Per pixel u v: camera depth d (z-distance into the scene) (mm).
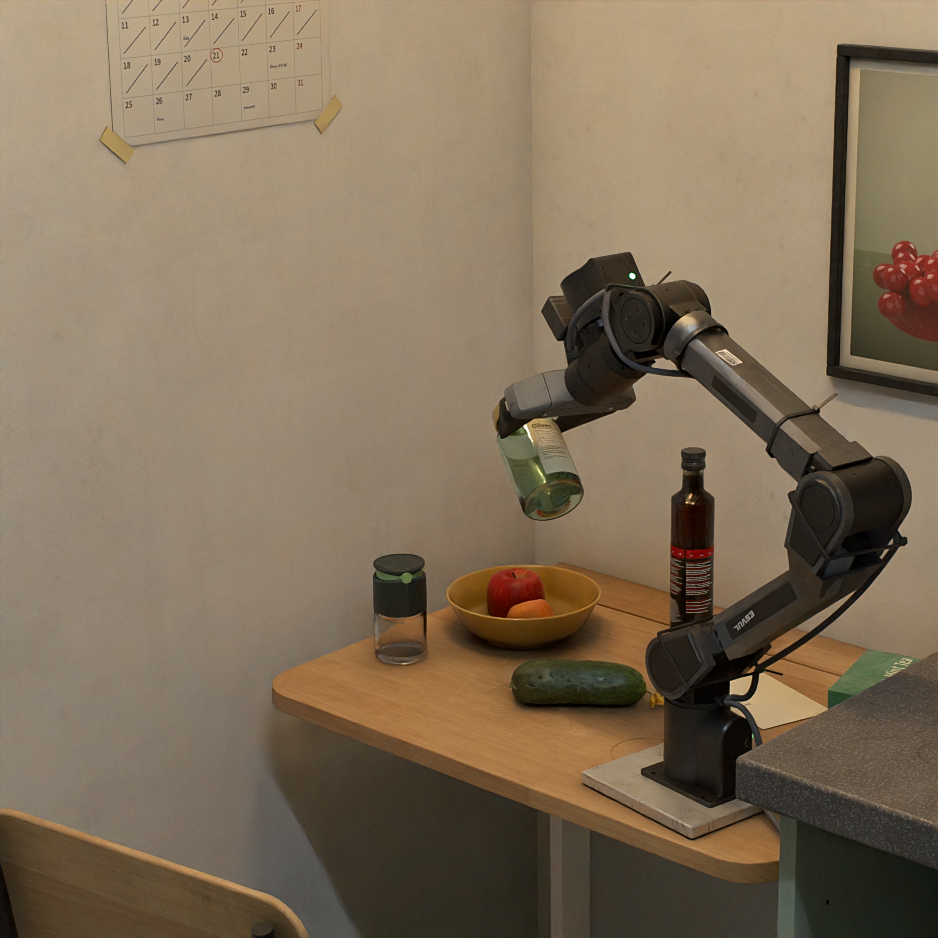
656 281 2626
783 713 2360
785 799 1853
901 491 1933
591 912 2940
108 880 1965
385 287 2570
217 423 2418
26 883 2042
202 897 1896
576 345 2207
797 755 1881
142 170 2278
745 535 2621
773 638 2069
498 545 2805
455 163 2617
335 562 2594
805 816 1842
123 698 2393
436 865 2834
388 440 2621
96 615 2344
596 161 2647
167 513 2390
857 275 2425
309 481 2538
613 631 2597
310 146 2443
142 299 2310
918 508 2448
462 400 2704
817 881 1946
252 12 2344
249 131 2374
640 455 2703
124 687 2391
